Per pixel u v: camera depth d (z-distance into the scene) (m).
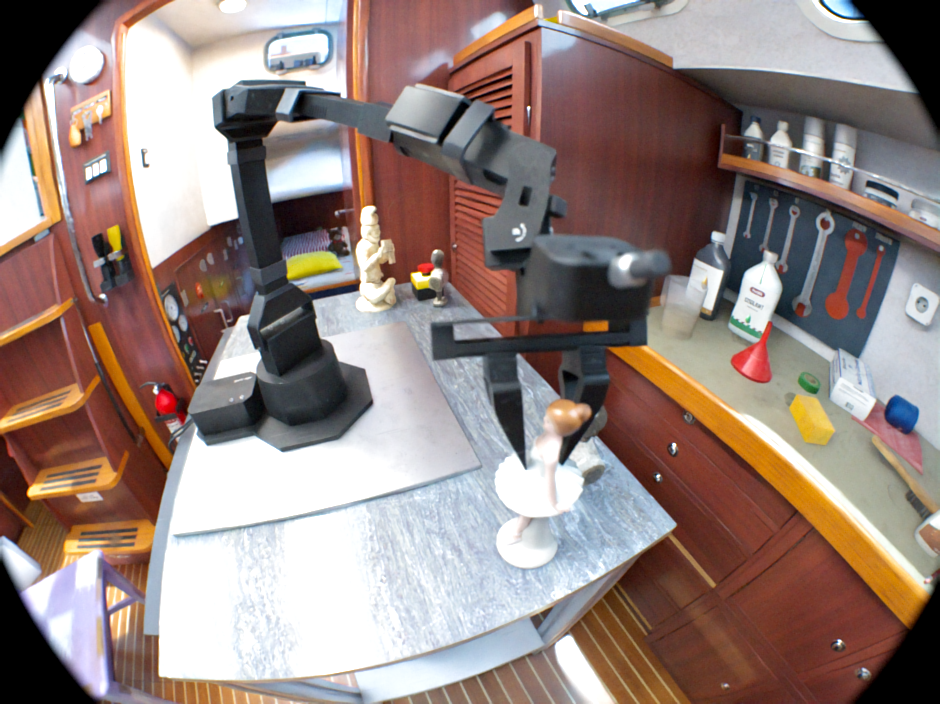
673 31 0.468
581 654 0.774
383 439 0.439
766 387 0.550
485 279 0.861
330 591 0.267
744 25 0.313
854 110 0.284
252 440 0.421
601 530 0.330
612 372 0.797
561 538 0.325
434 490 0.382
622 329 0.231
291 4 0.720
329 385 0.454
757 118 0.569
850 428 0.414
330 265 2.263
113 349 0.702
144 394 0.822
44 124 0.259
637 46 0.471
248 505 0.331
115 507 0.700
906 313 0.368
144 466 0.824
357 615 0.249
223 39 0.812
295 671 0.189
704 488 0.571
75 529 0.602
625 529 0.327
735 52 0.387
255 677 0.171
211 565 0.261
